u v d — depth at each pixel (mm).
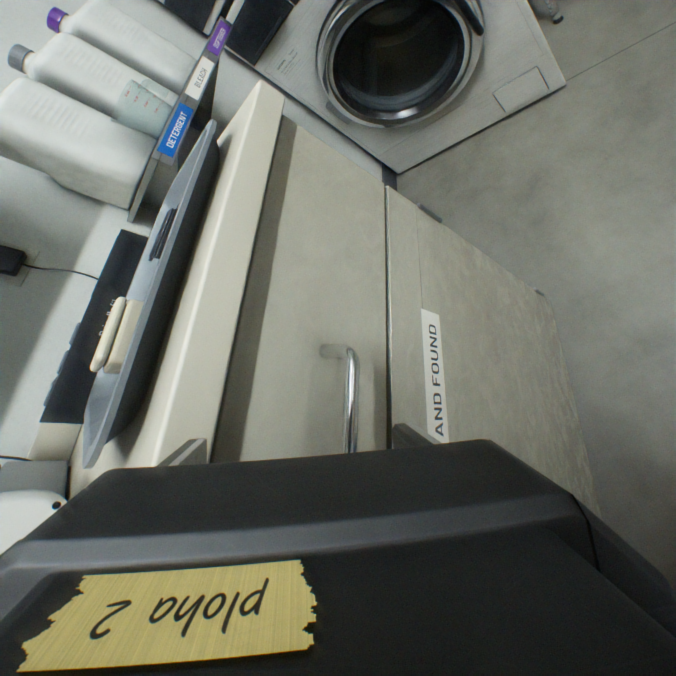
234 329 174
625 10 846
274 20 828
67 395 283
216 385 158
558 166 860
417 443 95
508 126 1042
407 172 1387
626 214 694
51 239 533
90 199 594
